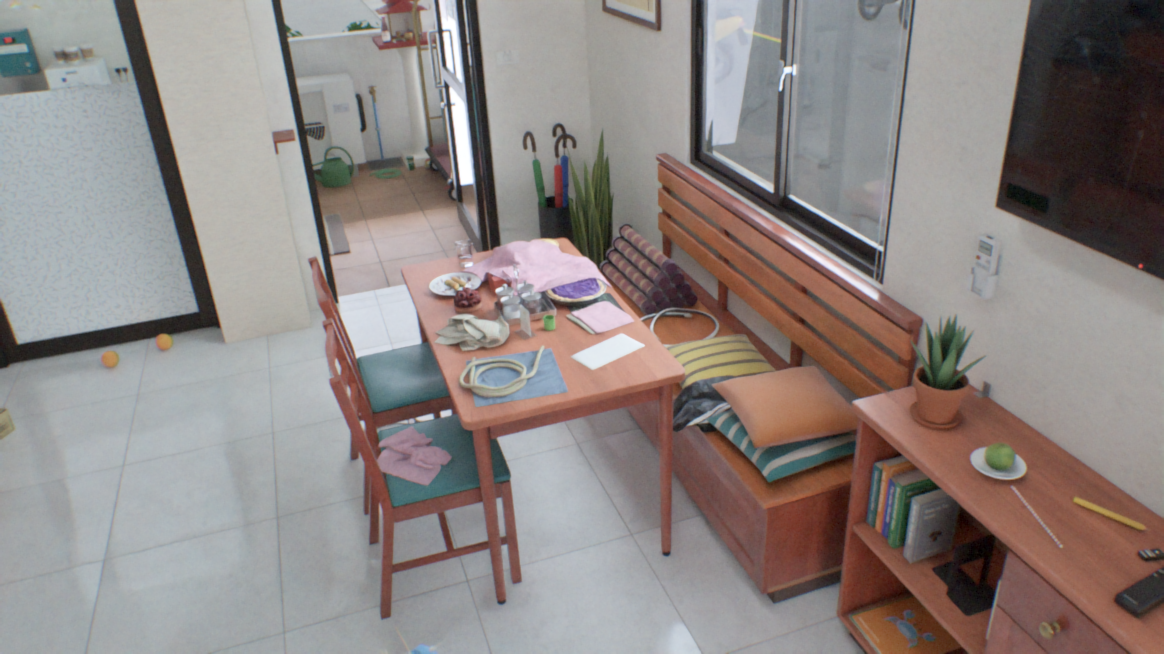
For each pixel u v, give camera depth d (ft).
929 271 8.036
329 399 13.277
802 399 8.902
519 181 16.346
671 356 9.092
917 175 7.940
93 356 14.834
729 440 9.498
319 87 21.823
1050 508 6.277
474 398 8.538
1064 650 5.750
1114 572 5.700
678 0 11.874
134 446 12.394
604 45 14.878
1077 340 6.578
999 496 6.418
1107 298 6.252
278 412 13.018
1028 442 6.979
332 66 22.900
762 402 8.926
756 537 8.946
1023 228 6.871
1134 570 5.707
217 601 9.649
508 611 9.333
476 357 9.258
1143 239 5.582
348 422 8.195
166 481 11.633
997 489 6.489
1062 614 5.706
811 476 8.886
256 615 9.440
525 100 15.744
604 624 9.114
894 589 8.805
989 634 6.448
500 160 16.052
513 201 16.471
